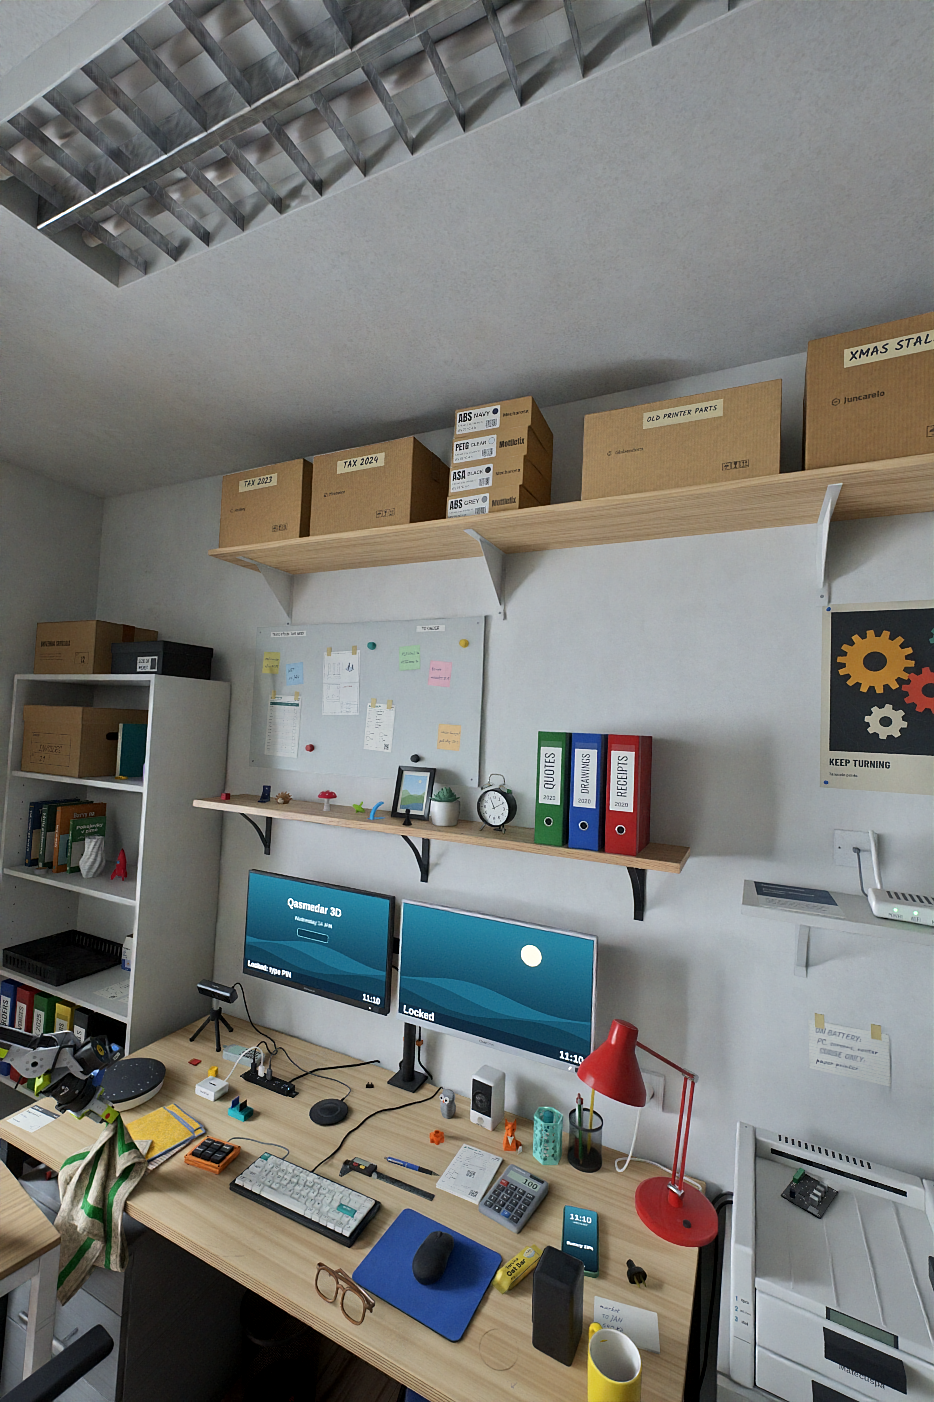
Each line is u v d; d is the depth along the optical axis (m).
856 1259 1.027
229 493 1.882
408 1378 0.965
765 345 1.409
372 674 1.909
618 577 1.592
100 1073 1.337
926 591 1.296
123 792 2.397
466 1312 1.059
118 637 2.201
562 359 1.491
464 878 1.739
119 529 2.542
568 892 1.601
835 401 1.162
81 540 2.519
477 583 1.777
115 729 2.208
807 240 1.112
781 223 1.078
